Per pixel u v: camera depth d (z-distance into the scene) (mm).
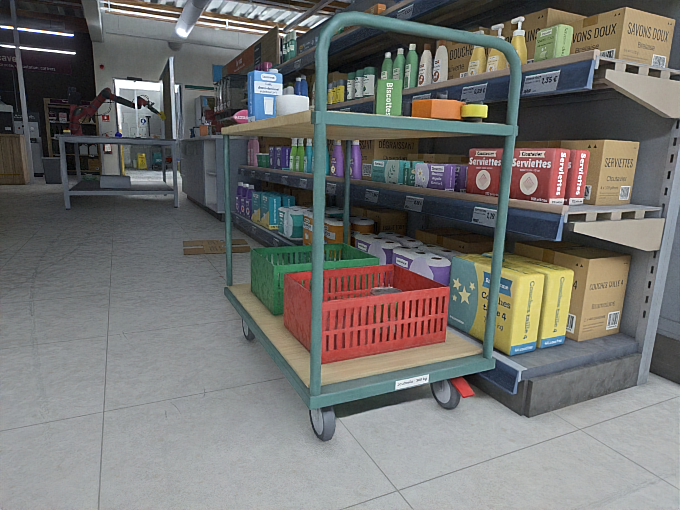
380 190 2089
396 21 948
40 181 9870
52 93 12034
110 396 1377
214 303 2251
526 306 1365
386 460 1124
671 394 1490
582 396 1418
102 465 1076
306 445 1173
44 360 1597
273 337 1347
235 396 1398
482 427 1274
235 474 1059
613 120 1581
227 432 1217
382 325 1238
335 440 1197
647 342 1514
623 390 1507
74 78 12175
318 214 960
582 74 1195
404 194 1914
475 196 1537
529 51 1536
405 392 1452
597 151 1415
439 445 1189
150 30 10977
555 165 1322
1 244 3453
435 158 2130
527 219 1339
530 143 1643
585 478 1081
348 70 3328
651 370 1635
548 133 1823
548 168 1336
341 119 939
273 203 3541
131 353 1672
